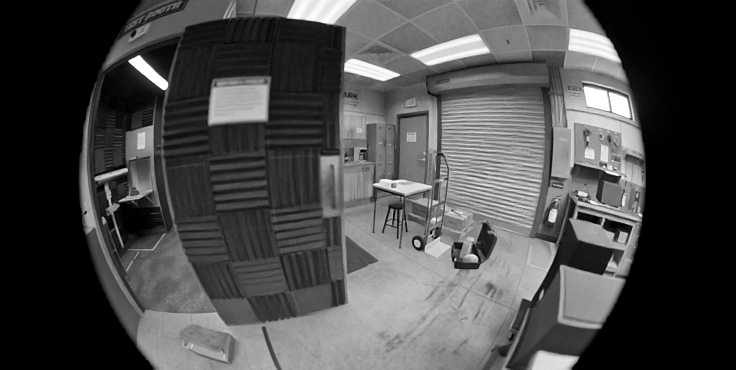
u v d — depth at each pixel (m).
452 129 2.963
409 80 3.348
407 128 3.998
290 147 0.831
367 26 1.553
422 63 2.460
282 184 0.829
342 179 1.021
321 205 0.981
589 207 0.710
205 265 0.636
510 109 1.981
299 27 0.698
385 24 1.497
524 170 1.930
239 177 0.712
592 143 0.818
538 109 1.568
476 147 2.615
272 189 0.803
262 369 0.471
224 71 0.571
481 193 2.608
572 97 0.990
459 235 2.150
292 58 0.728
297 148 0.866
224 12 0.496
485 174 2.526
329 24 0.794
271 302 0.879
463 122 2.754
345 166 3.348
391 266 1.742
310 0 1.020
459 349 0.648
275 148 0.795
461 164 2.901
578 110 0.948
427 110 3.401
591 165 0.806
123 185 0.817
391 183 2.299
